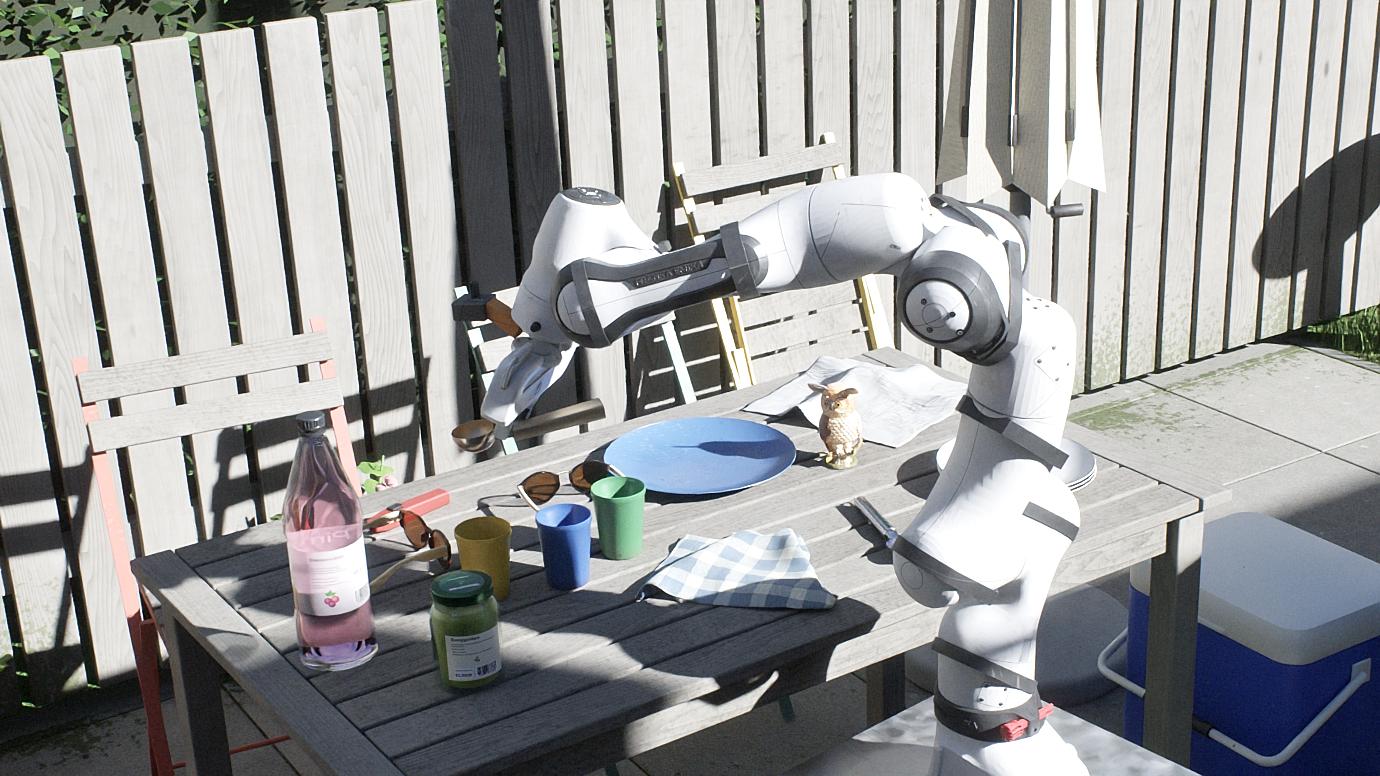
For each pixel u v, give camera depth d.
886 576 2.537
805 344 4.413
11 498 3.545
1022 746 2.274
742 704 2.402
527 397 2.337
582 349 4.101
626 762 3.523
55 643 3.672
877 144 4.353
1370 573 3.184
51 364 3.511
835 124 4.274
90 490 3.619
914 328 2.051
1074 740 2.467
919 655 3.722
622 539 2.594
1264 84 4.950
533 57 3.836
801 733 3.591
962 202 2.149
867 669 3.486
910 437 2.951
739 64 4.095
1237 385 5.078
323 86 3.625
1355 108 5.157
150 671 3.146
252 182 3.607
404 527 2.677
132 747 3.644
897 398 3.078
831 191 2.108
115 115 3.439
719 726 3.625
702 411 3.087
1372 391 5.004
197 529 3.776
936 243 2.064
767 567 2.548
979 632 2.255
